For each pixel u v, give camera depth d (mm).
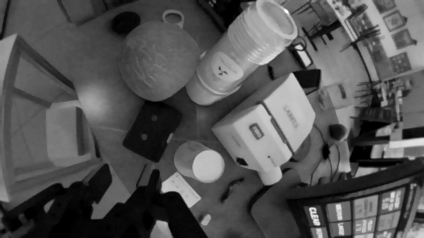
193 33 386
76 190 77
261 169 278
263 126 250
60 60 955
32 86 830
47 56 900
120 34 322
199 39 390
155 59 212
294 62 507
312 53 2074
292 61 504
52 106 799
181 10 385
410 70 2032
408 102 1614
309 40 2110
